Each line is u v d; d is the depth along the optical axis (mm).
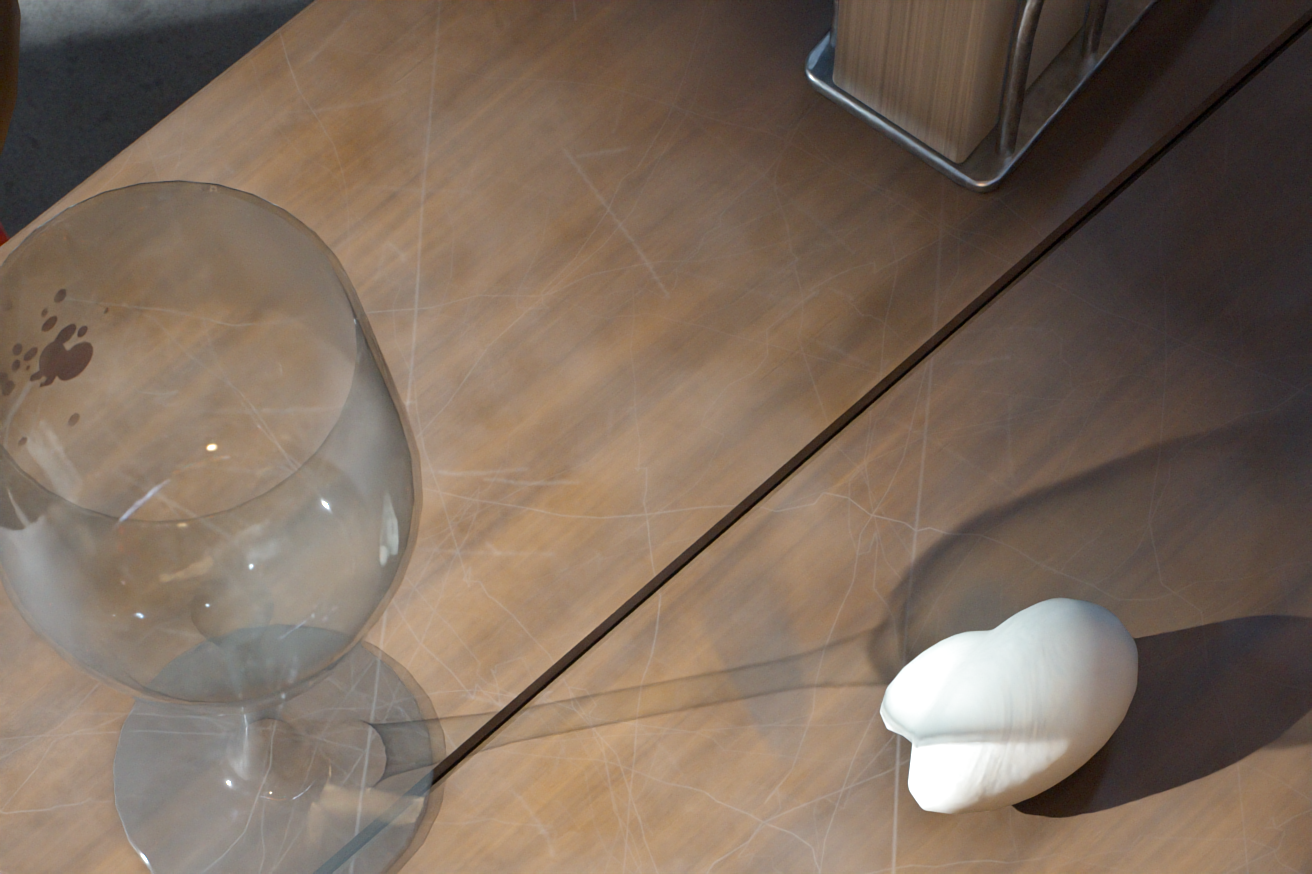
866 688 759
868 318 792
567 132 809
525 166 806
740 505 775
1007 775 726
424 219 801
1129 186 805
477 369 787
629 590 767
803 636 763
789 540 772
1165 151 809
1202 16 822
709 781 751
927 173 806
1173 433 782
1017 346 789
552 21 820
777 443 780
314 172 805
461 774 751
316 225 800
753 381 786
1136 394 785
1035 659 721
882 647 762
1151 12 822
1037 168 806
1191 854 745
